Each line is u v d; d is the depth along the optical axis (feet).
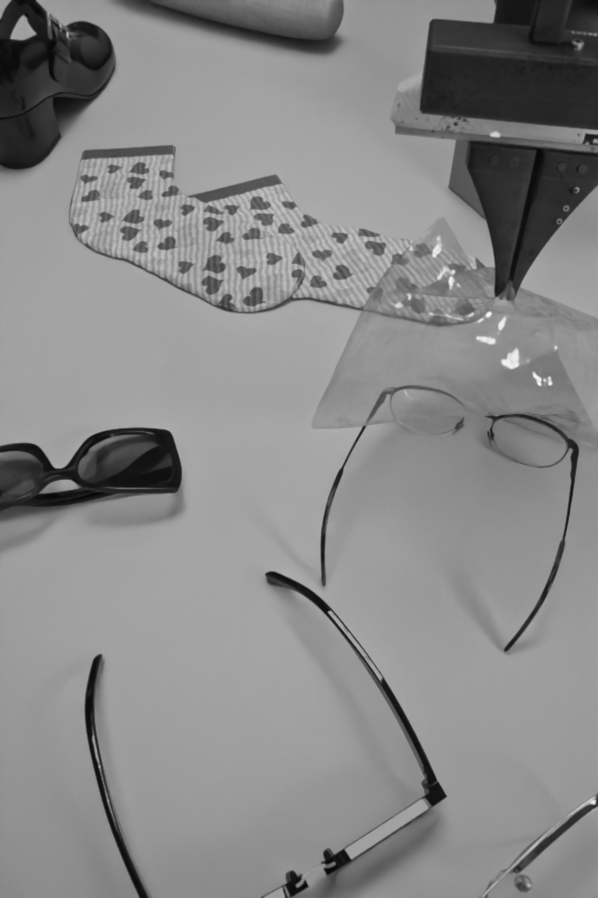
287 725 1.290
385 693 1.233
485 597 1.421
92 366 1.780
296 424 1.669
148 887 1.148
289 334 1.829
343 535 1.504
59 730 1.290
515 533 1.500
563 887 1.137
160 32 2.747
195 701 1.316
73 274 1.972
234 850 1.177
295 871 1.158
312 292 1.891
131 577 1.458
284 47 2.661
